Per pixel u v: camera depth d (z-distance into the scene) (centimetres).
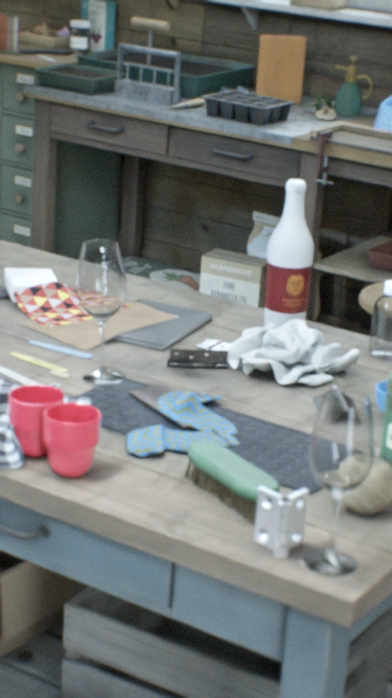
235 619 199.2
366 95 441.8
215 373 250.5
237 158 425.7
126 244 518.7
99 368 249.3
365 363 259.8
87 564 211.0
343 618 181.7
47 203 469.6
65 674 250.4
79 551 211.2
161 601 205.0
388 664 272.5
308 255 265.5
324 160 411.4
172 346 262.0
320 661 191.6
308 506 204.4
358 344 269.0
